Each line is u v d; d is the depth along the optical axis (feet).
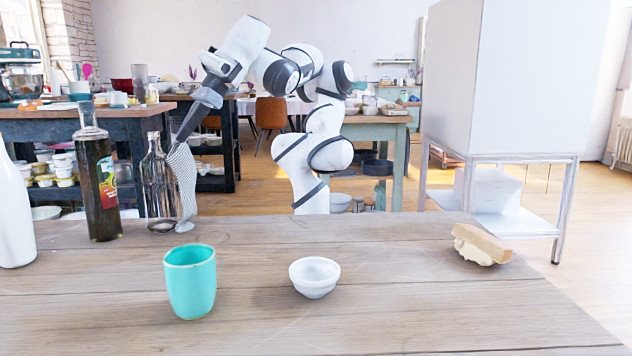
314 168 3.808
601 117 15.836
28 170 7.994
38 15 19.506
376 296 2.198
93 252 2.736
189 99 11.531
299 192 3.857
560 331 1.902
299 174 3.813
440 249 2.767
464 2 7.102
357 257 2.653
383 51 24.013
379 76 24.396
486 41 6.576
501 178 8.599
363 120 7.750
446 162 16.450
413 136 22.767
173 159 2.967
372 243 2.865
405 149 8.748
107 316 2.027
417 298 2.178
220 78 2.952
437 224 3.211
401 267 2.518
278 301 2.154
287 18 23.212
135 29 22.911
